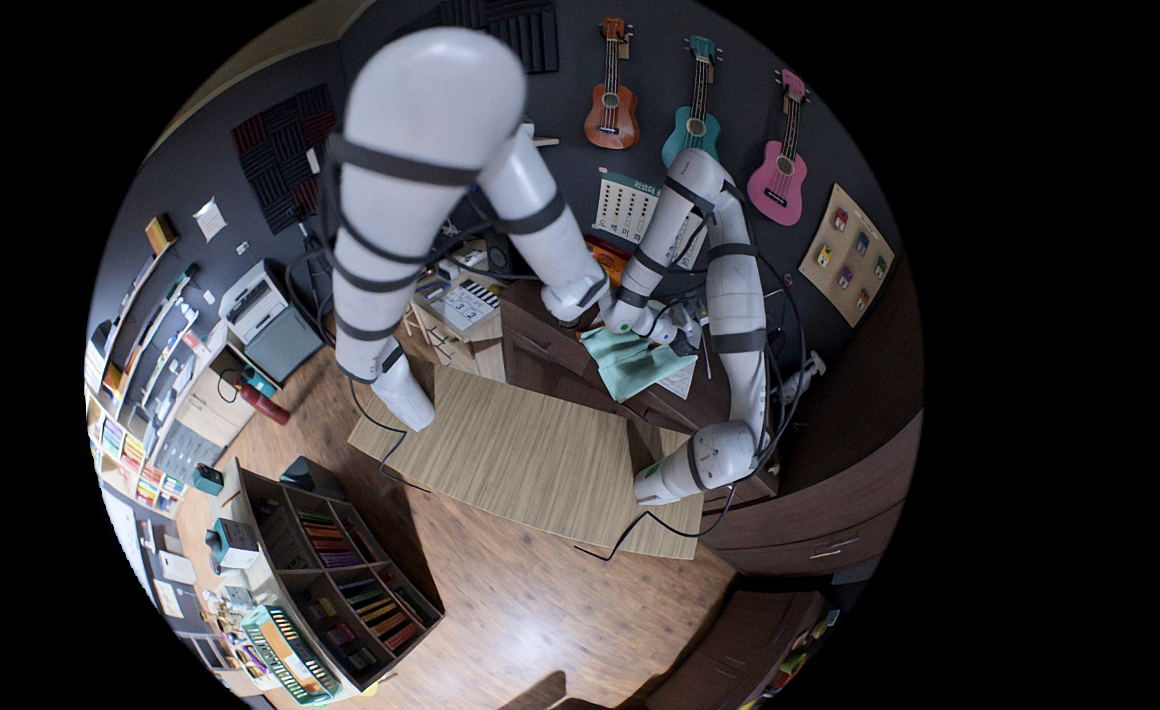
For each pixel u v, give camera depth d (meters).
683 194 0.252
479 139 0.091
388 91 0.054
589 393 0.926
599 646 0.772
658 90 0.329
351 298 0.205
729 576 0.826
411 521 1.249
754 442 0.238
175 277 0.721
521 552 1.140
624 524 0.478
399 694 0.554
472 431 0.631
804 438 0.421
